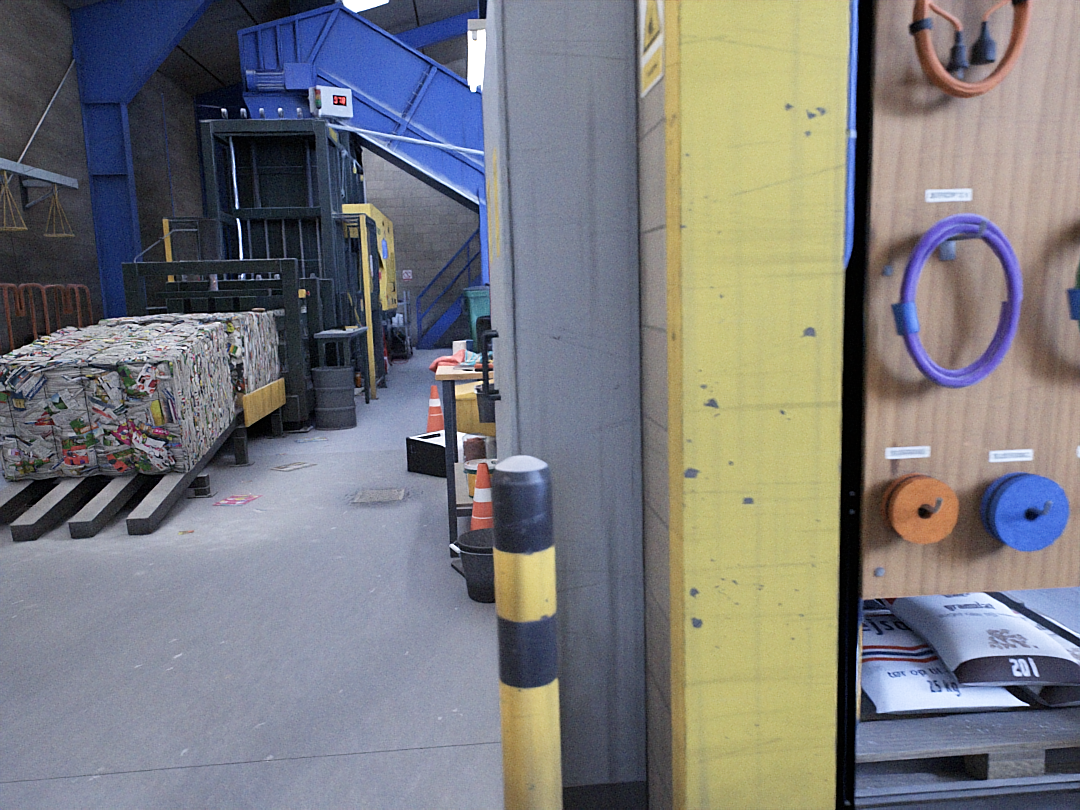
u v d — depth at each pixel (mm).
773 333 1524
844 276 1706
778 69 1460
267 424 8630
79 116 11035
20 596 3809
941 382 1663
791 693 1625
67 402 5105
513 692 1597
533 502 1542
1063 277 1726
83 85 11136
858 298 1734
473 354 4545
